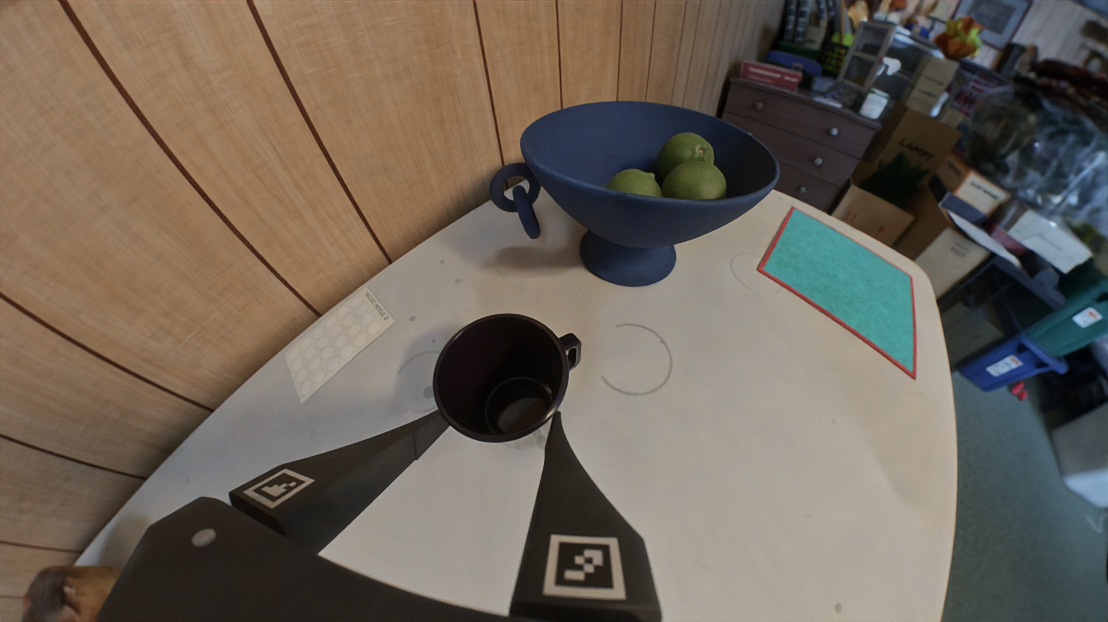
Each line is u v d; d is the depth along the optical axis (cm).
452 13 25.8
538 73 40.6
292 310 31.5
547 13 34.2
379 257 38.8
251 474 20.4
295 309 31.8
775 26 142.9
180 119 13.3
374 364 28.1
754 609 12.3
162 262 16.8
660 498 18.5
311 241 29.7
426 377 26.8
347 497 8.1
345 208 31.1
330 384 26.9
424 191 38.8
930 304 24.7
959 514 42.5
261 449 22.2
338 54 20.7
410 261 38.4
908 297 25.7
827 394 20.9
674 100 82.1
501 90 38.0
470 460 21.6
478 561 16.8
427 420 14.5
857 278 28.9
